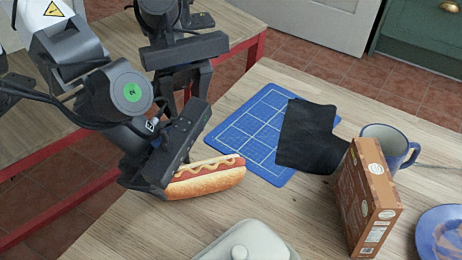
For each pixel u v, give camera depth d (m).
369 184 0.591
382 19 2.302
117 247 0.636
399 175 0.781
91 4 2.646
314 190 0.741
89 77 0.523
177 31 0.667
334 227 0.689
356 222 0.631
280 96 0.915
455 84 2.318
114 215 0.675
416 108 2.146
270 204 0.712
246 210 0.700
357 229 0.626
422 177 0.782
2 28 1.547
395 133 0.729
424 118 2.095
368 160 0.624
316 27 2.445
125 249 0.634
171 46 0.584
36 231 1.380
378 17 2.795
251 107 0.882
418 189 0.760
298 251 0.653
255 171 0.758
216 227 0.673
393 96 2.203
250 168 0.762
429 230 0.679
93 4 2.648
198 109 0.555
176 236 0.656
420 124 0.887
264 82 0.951
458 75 2.326
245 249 0.558
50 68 0.519
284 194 0.730
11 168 0.811
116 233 0.652
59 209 1.411
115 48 1.073
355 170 0.643
